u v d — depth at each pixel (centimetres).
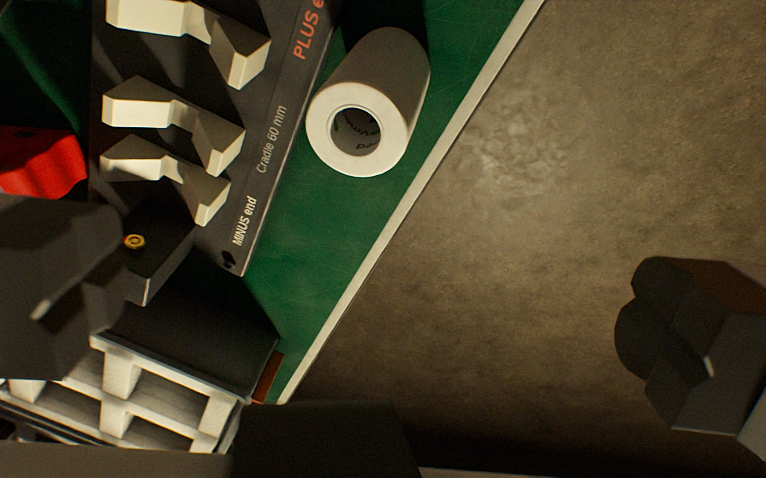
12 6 28.3
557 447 180.3
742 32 88.2
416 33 24.2
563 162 110.9
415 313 152.9
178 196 33.1
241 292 39.9
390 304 152.9
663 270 6.5
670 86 96.3
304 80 25.8
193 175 30.2
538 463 189.7
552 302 137.5
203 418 41.1
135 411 42.8
